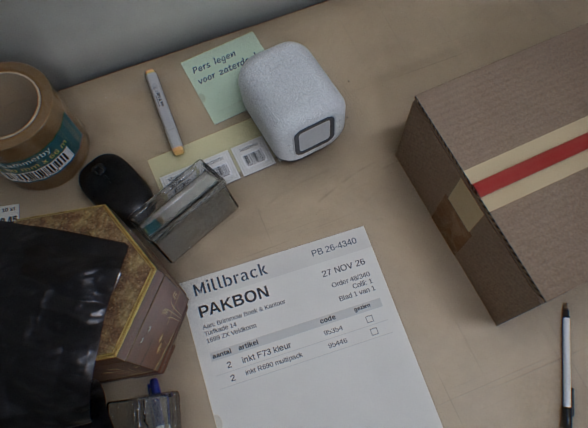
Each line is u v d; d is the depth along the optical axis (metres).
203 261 0.608
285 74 0.580
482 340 0.575
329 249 0.610
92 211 0.468
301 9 0.738
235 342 0.577
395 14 0.715
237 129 0.661
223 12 0.688
